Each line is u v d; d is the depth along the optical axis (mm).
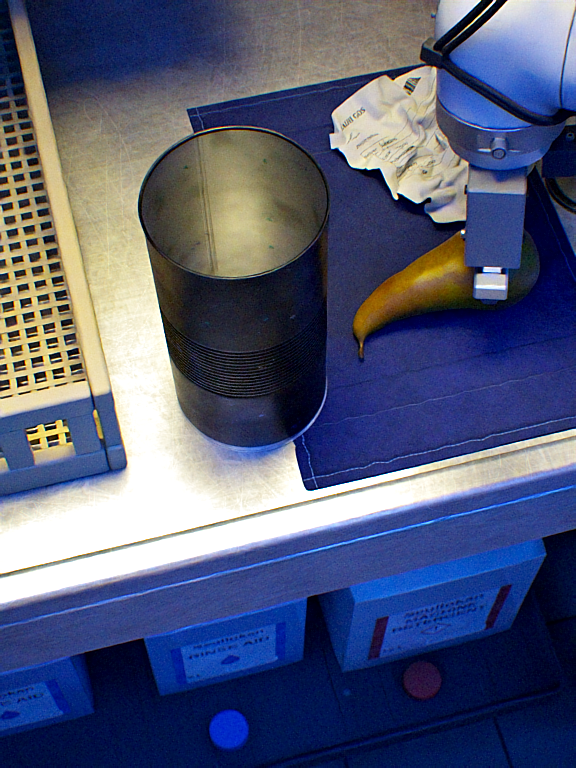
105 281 878
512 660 1614
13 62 962
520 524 849
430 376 842
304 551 775
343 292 874
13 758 1541
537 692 1592
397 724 1571
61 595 736
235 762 1545
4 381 823
